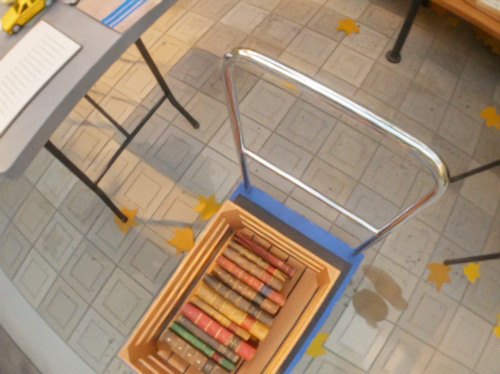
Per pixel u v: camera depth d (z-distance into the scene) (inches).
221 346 33.38
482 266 46.22
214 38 62.17
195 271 38.29
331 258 41.47
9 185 54.05
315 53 59.99
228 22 63.50
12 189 53.74
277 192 51.55
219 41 61.83
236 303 33.72
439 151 52.76
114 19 26.48
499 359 41.20
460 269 46.34
